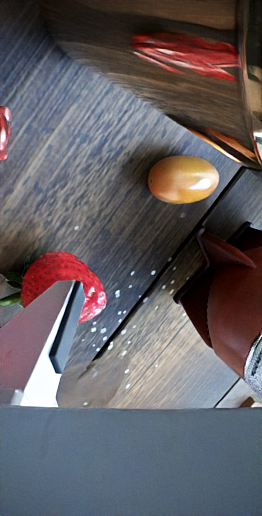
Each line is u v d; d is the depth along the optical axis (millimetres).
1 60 134
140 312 250
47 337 105
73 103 158
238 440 51
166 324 271
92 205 189
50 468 51
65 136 164
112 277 221
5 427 57
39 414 58
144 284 238
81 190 182
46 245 187
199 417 55
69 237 192
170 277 247
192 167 183
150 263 231
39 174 167
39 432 56
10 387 90
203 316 242
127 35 80
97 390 270
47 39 139
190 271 255
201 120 76
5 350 102
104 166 182
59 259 170
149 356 281
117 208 198
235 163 225
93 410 58
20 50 136
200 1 55
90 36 98
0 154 126
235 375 377
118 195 194
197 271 259
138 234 215
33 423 57
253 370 192
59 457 52
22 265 186
